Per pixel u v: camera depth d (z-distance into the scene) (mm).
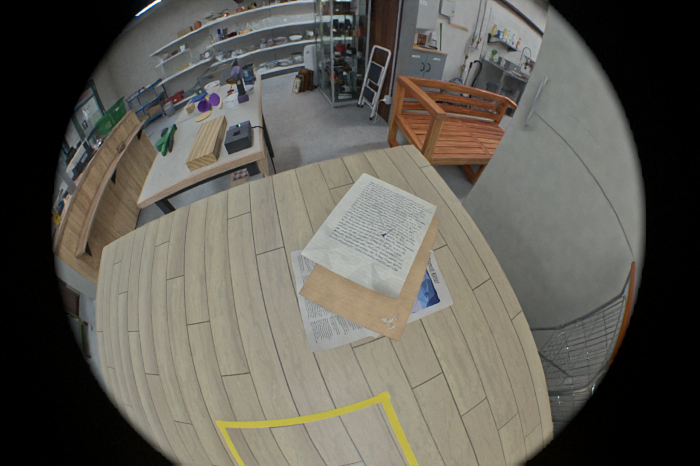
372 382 291
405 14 1050
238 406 242
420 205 497
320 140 1934
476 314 351
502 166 909
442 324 346
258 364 298
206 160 578
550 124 520
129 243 410
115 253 382
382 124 2128
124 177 1177
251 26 2508
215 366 282
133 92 2078
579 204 487
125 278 346
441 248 436
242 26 2419
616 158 228
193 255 410
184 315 329
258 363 299
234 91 991
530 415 181
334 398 273
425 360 309
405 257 417
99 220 778
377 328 343
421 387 280
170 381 233
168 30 1541
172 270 383
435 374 292
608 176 294
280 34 2931
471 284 388
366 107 2356
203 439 169
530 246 834
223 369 281
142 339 269
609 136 232
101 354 175
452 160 1362
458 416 233
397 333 337
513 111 2665
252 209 485
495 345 309
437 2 1259
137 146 1389
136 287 340
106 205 888
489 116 1696
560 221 615
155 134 2417
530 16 1157
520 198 846
